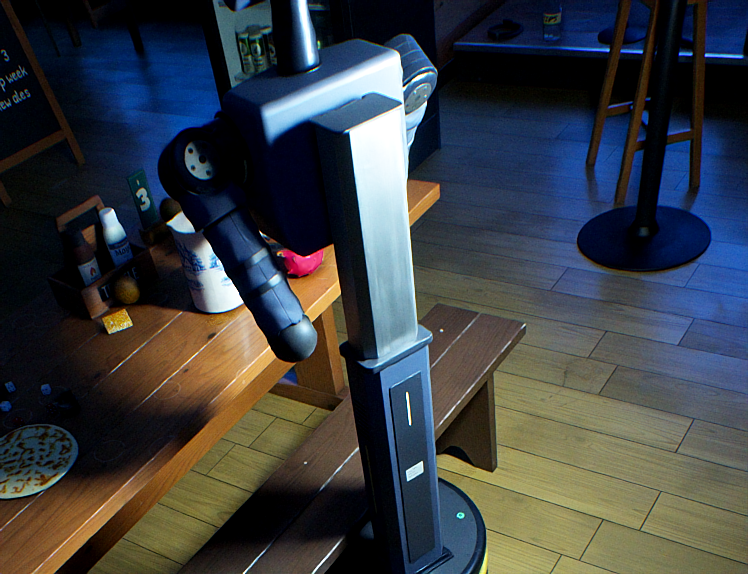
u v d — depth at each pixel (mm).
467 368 2324
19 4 7511
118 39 6370
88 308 2194
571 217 3637
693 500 2477
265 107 1321
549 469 2654
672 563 2338
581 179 3843
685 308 3089
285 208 1437
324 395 2974
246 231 1445
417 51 1506
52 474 1802
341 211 1410
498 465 2701
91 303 2194
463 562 2114
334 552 1964
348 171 1351
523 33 4600
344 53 1417
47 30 6182
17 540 1696
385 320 1572
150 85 5583
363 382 1650
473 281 3428
